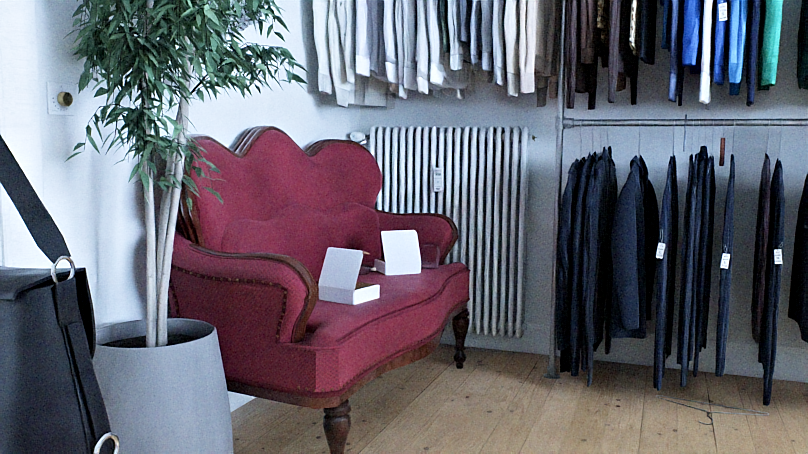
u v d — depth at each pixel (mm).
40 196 1764
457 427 2486
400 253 2779
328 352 1900
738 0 2434
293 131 2976
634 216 2654
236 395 2636
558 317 2766
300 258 2580
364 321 2111
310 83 3094
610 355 3279
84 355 651
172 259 1999
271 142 2584
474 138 3274
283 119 2895
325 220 2783
